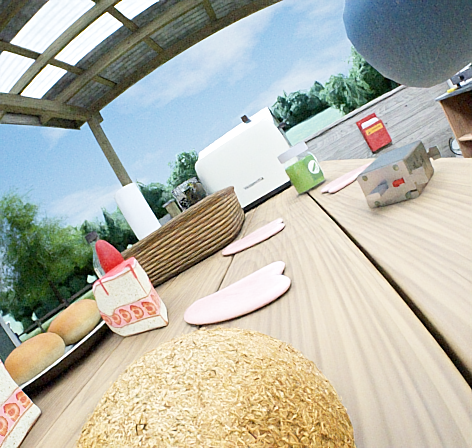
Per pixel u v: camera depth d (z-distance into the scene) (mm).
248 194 708
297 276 173
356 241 174
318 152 2332
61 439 116
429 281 92
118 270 241
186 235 409
